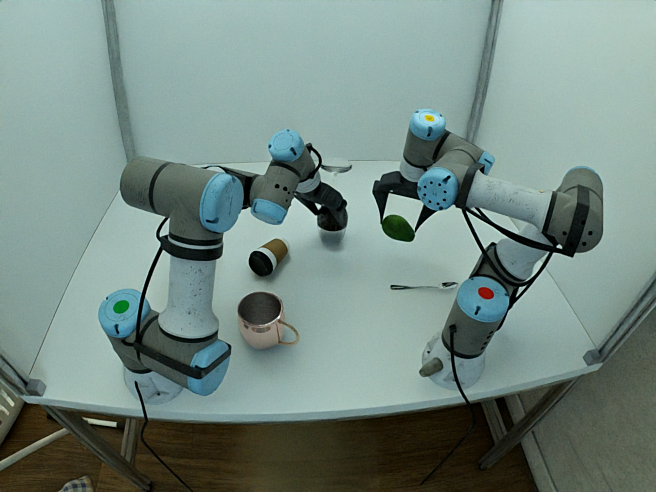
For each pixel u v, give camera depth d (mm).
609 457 821
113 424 1216
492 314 562
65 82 771
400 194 790
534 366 709
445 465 1201
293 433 1305
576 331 779
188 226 451
